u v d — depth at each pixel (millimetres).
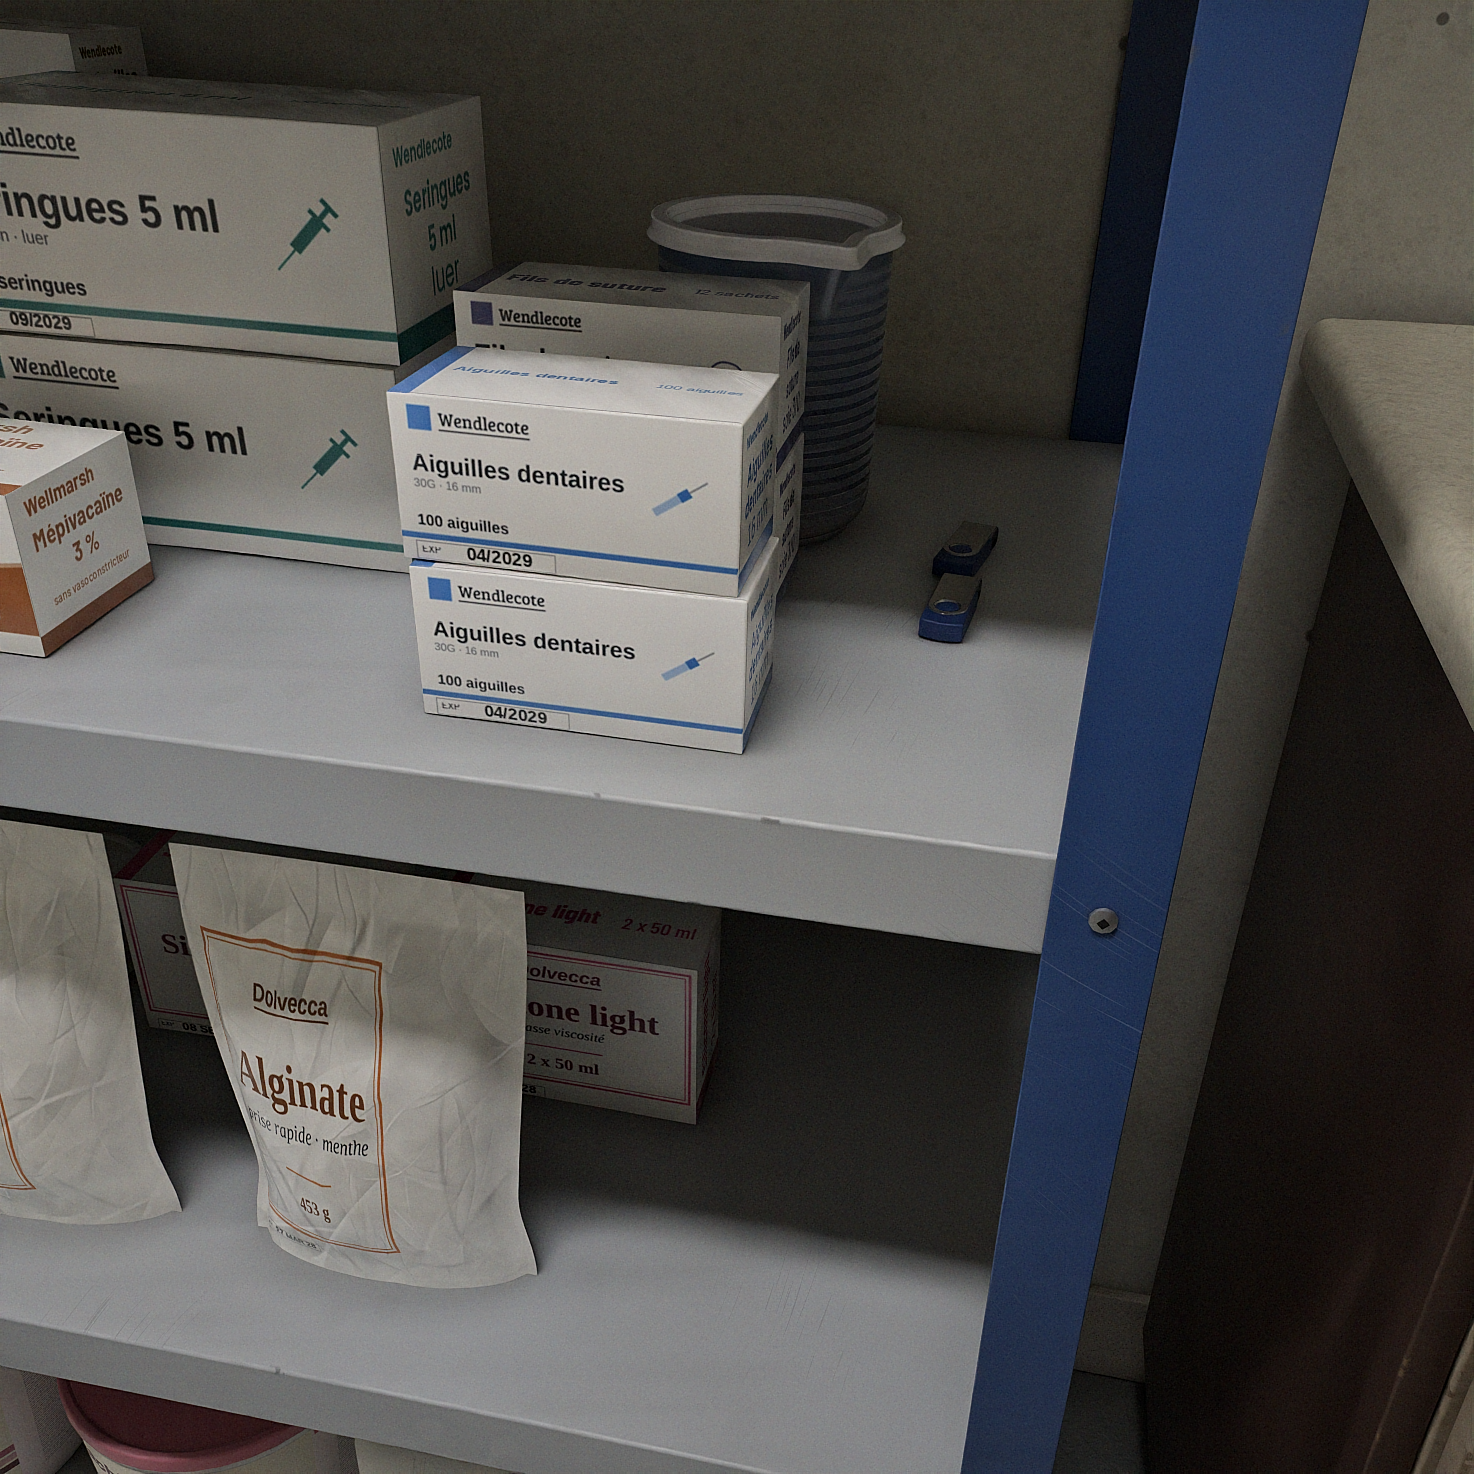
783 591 643
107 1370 735
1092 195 791
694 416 468
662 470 477
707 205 690
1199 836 971
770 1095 874
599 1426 684
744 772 513
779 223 678
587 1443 683
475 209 670
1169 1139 1105
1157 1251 1164
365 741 526
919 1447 678
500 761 516
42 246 619
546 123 832
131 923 872
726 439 466
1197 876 987
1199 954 1018
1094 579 670
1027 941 491
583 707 528
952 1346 725
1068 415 852
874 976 974
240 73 855
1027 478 789
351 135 568
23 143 598
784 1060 901
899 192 811
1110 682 435
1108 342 819
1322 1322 669
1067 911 478
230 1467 862
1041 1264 561
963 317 837
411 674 573
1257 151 358
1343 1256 648
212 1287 747
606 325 575
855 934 1014
